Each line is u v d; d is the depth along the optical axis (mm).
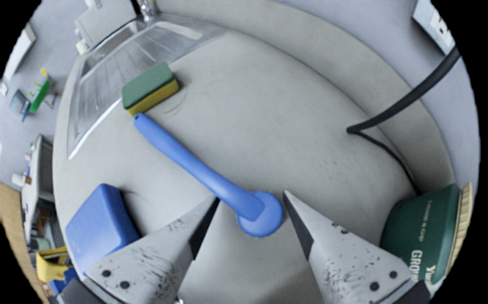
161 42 317
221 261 134
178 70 247
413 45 55
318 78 223
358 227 133
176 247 60
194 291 119
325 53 187
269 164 172
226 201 123
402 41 69
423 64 56
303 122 191
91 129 211
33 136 454
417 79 80
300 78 223
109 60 335
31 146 411
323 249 52
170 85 204
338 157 170
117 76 279
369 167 160
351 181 156
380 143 165
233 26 294
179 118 203
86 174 179
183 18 369
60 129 238
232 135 188
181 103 214
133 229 138
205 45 276
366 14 89
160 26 373
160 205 160
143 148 189
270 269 128
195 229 80
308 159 171
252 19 240
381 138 175
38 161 448
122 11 420
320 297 104
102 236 111
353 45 136
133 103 186
